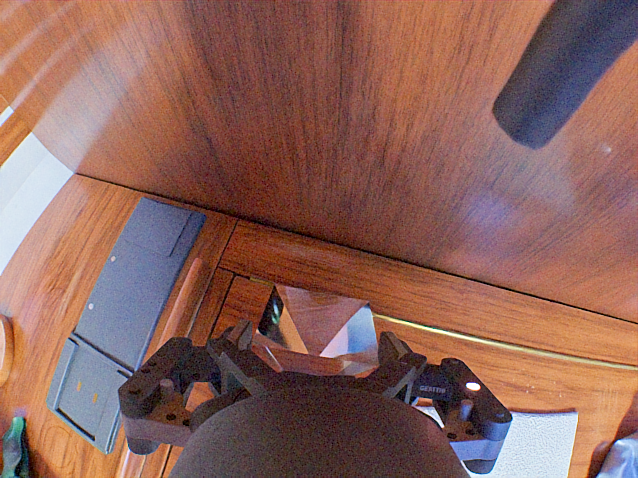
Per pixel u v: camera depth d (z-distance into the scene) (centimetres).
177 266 34.0
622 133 11.7
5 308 31.7
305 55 15.8
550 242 23.1
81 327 30.3
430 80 14.8
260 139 23.9
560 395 26.6
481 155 18.2
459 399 10.5
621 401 24.7
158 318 31.5
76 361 28.3
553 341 29.7
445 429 8.8
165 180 35.7
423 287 33.5
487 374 28.7
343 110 18.8
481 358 29.6
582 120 12.6
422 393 13.1
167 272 33.7
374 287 33.7
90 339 29.7
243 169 28.6
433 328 31.0
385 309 32.5
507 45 11.2
